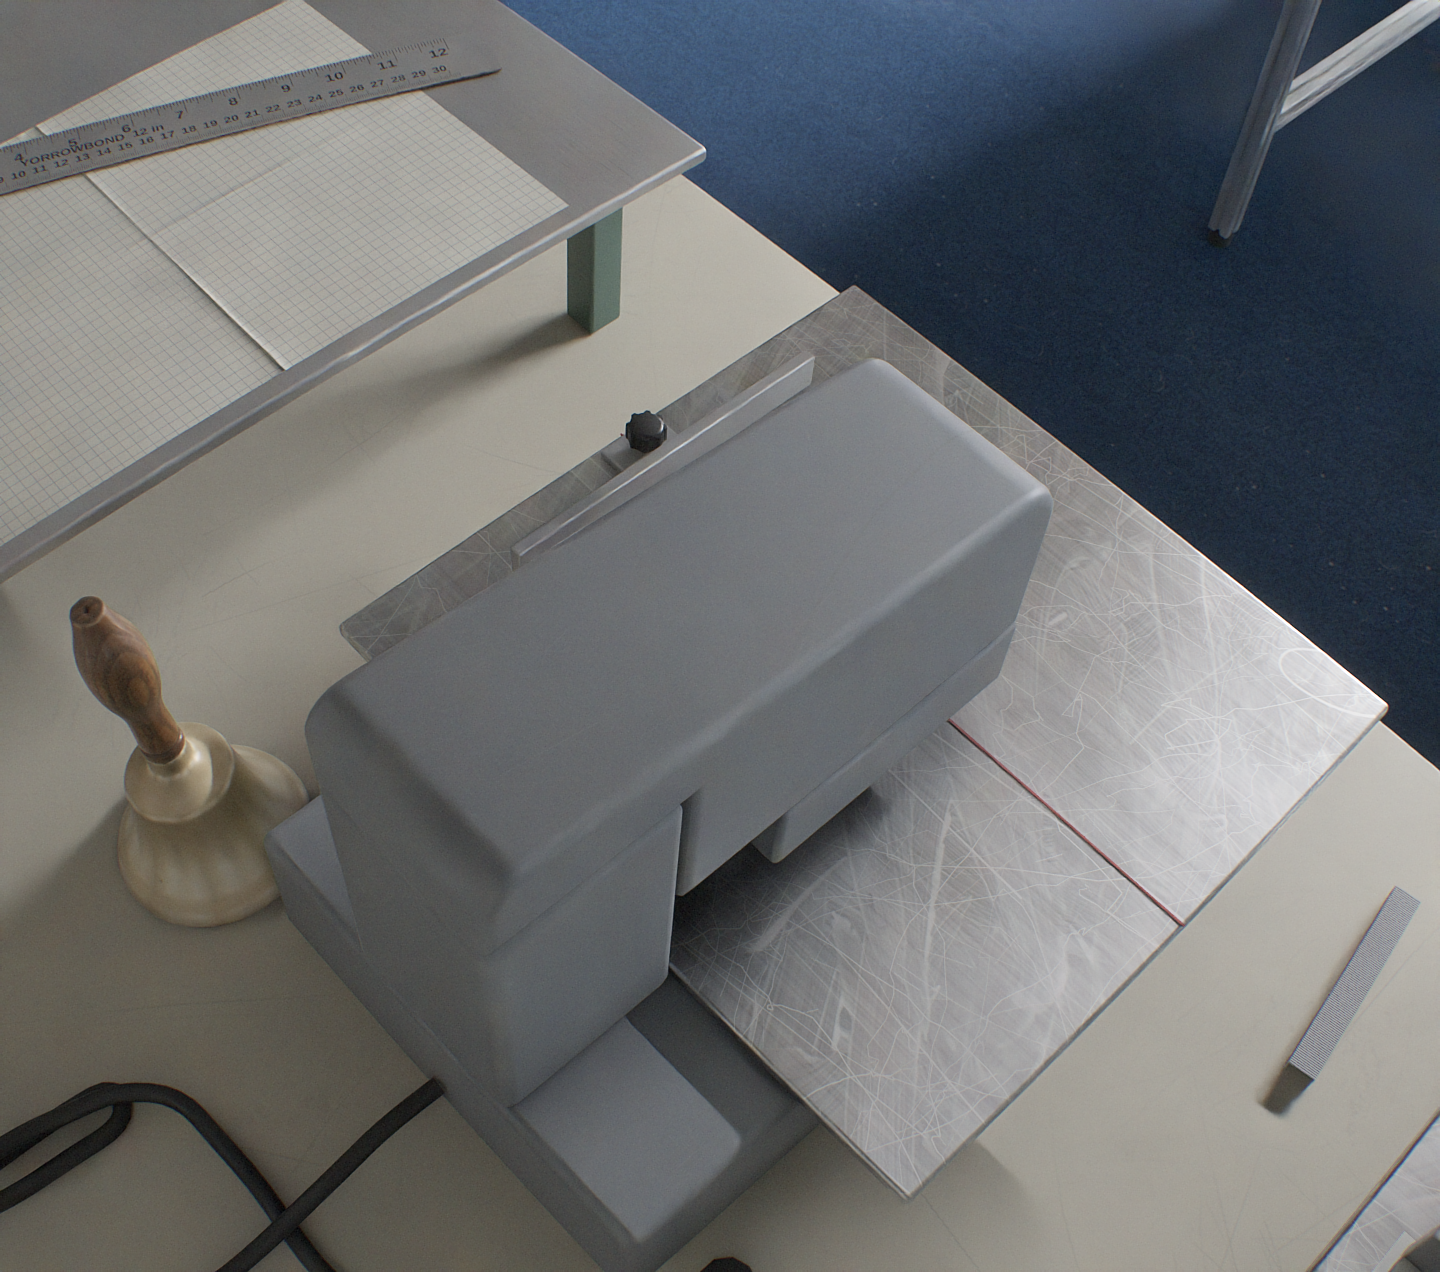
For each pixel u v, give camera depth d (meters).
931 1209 0.630
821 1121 0.566
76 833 0.692
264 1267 0.599
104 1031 0.645
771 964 0.594
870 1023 0.584
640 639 0.490
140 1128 0.625
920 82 2.367
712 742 0.476
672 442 0.699
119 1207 0.607
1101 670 0.673
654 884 0.516
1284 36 1.951
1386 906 0.706
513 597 0.493
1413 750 0.760
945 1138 0.562
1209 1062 0.669
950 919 0.608
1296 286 2.188
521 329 0.867
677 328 0.874
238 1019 0.653
